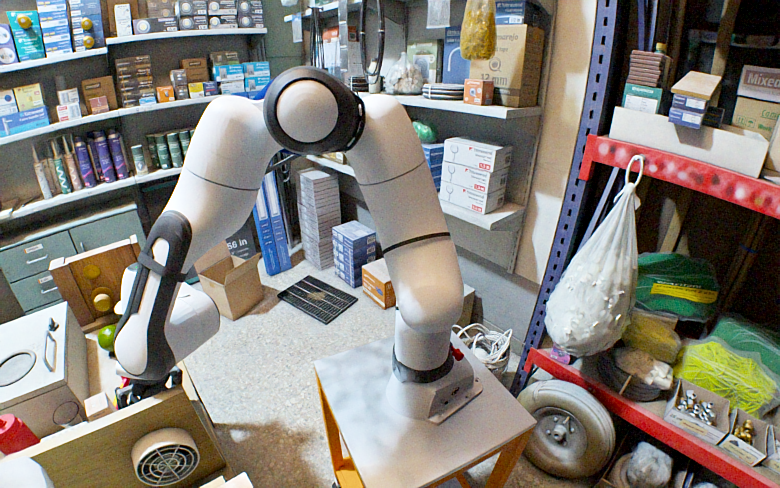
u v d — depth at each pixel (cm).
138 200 208.7
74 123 148.8
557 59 117.5
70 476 35.6
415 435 65.4
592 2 100.0
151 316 40.5
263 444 132.2
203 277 196.3
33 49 124.6
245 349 181.3
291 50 239.1
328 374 79.7
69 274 77.1
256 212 225.2
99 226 173.4
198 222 41.3
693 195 128.9
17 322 65.9
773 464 68.8
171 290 40.9
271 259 241.8
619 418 136.7
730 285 110.9
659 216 143.8
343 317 206.6
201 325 50.6
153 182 213.1
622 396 102.9
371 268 217.1
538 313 120.2
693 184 70.7
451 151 140.3
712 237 126.2
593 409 102.6
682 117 66.6
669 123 72.7
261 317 205.5
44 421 52.4
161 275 39.4
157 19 158.4
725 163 64.5
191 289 53.6
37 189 164.9
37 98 133.2
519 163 144.8
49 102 154.2
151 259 39.7
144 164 183.6
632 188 79.0
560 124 125.3
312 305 214.1
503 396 73.2
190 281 233.0
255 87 210.6
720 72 103.0
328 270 253.3
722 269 125.2
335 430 94.6
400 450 62.5
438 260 49.4
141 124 195.4
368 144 44.7
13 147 147.8
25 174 157.3
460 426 67.0
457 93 133.9
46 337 58.7
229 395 153.7
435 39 148.7
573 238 104.4
